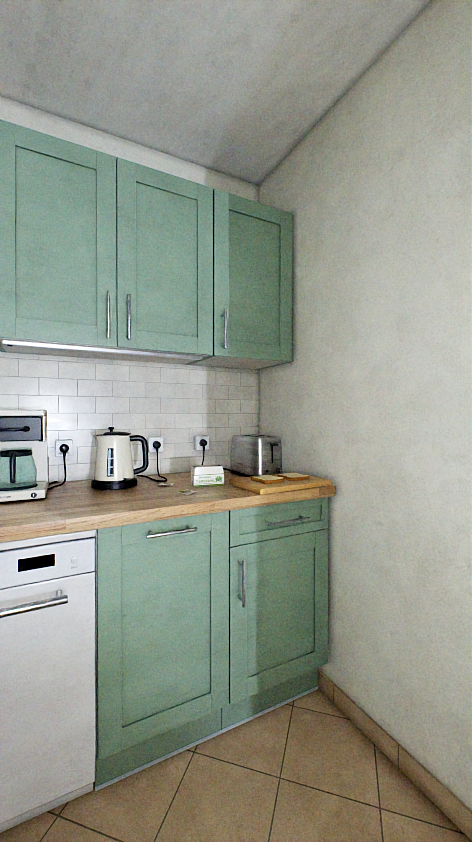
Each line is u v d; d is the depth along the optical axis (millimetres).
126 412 1689
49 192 1256
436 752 1114
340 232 1468
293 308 1746
